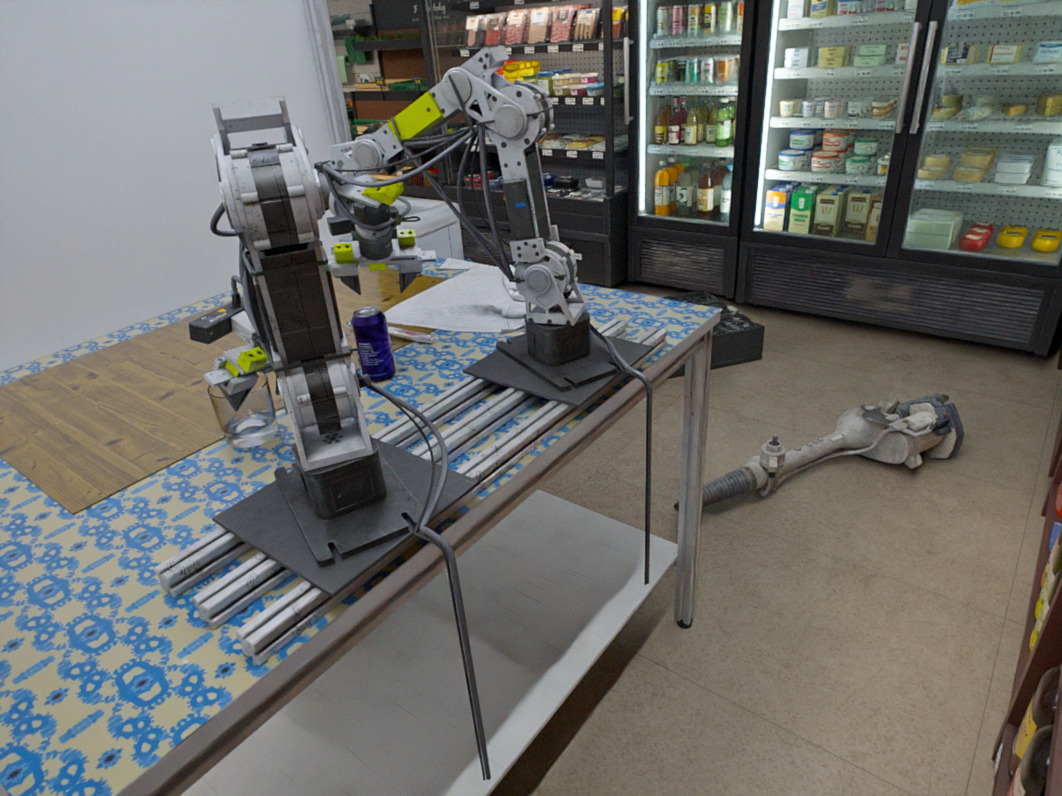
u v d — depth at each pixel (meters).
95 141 1.377
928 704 1.527
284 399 0.748
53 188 1.340
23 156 1.290
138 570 0.805
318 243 0.658
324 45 1.677
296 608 0.692
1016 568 1.860
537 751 1.496
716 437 2.523
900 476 2.244
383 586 0.766
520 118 0.930
